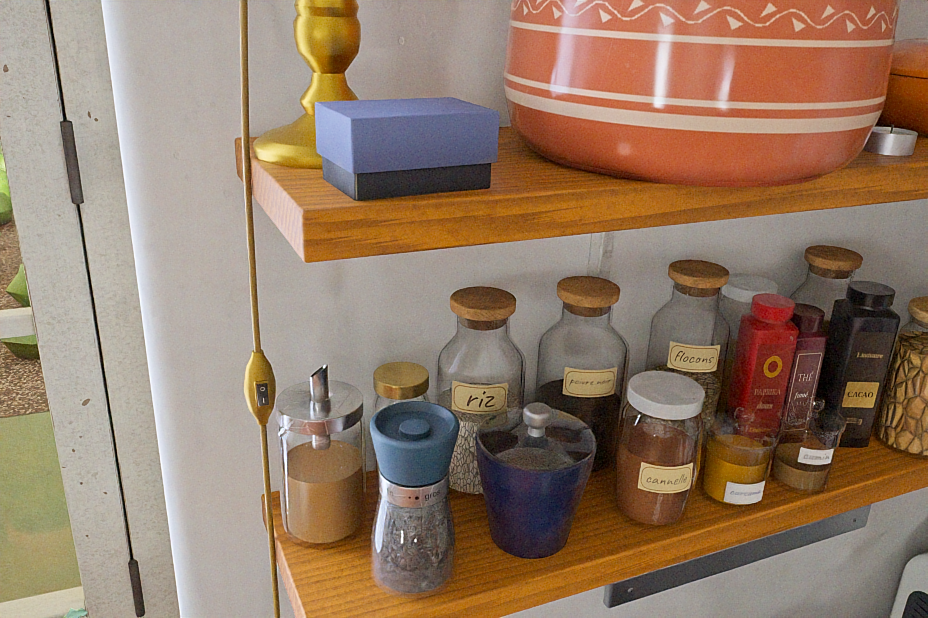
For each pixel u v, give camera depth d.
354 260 0.689
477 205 0.470
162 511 0.966
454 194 0.472
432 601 0.612
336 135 0.453
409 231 0.458
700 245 0.844
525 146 0.617
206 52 0.583
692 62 0.464
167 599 1.013
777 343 0.758
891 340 0.793
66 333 0.846
